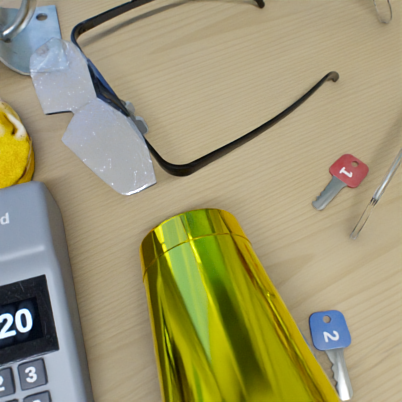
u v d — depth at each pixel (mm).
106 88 331
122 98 397
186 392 231
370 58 414
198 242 270
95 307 321
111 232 345
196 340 239
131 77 407
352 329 313
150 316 273
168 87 402
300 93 398
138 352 308
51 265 289
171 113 390
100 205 354
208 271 259
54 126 386
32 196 298
